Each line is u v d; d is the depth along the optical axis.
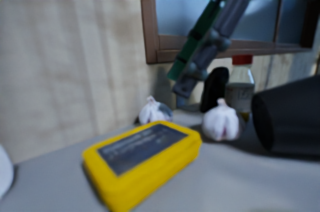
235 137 0.183
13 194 0.139
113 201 0.101
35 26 0.182
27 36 0.179
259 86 0.672
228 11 0.148
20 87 0.184
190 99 0.389
